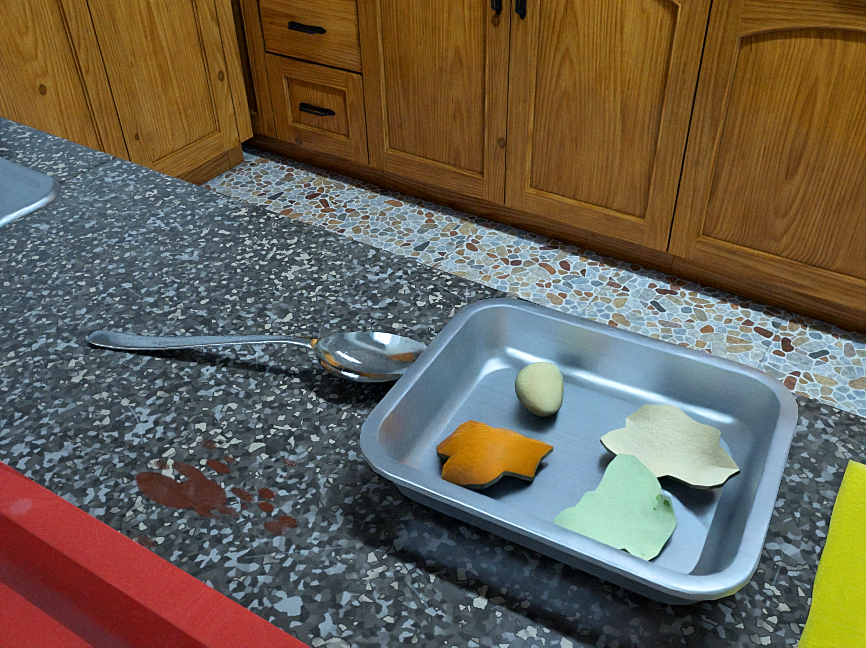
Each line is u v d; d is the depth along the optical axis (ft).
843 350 5.950
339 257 1.631
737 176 5.791
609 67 5.901
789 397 1.137
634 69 5.804
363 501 1.131
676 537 1.059
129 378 1.349
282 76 7.775
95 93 6.649
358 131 7.600
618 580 0.981
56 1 6.163
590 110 6.166
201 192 1.863
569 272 6.835
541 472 1.153
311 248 1.661
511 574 1.031
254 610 0.998
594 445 1.193
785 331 6.142
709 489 1.076
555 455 1.179
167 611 0.895
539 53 6.180
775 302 6.362
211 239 1.697
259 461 1.195
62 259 1.647
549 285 6.689
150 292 1.547
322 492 1.145
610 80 5.950
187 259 1.637
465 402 1.272
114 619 0.948
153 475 1.175
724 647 0.946
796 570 1.027
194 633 0.873
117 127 6.929
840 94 5.135
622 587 1.013
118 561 0.949
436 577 1.030
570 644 0.953
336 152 7.908
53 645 0.952
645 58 5.717
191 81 7.449
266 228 1.728
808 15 4.992
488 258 7.032
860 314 6.027
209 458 1.202
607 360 1.277
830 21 4.942
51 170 1.968
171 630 0.891
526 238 7.281
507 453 1.122
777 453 1.053
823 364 5.831
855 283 5.701
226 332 1.443
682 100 5.713
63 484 1.167
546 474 1.150
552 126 6.424
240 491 1.147
